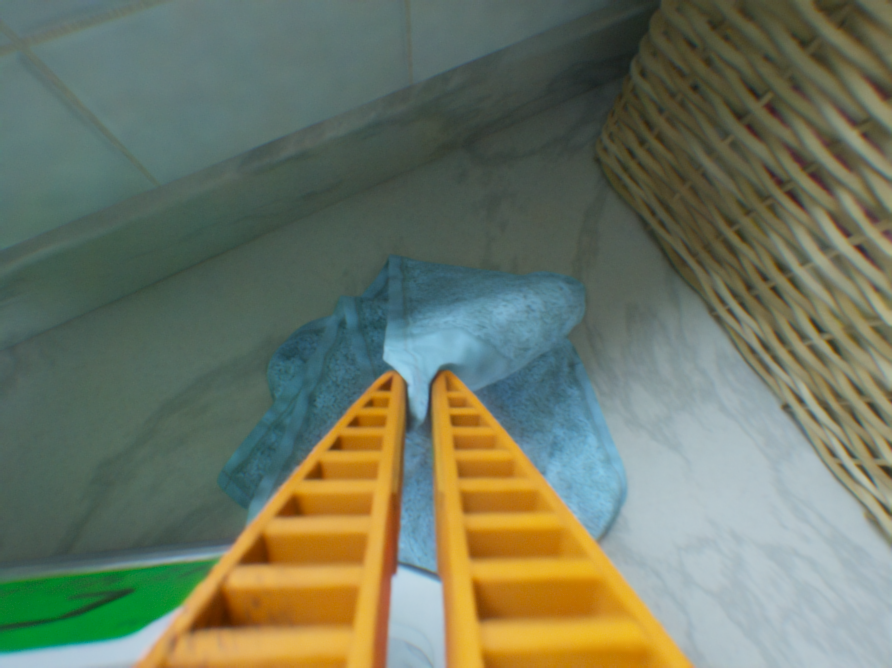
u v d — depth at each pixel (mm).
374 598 55
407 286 212
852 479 250
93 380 252
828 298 204
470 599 56
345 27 201
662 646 50
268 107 217
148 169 213
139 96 181
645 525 243
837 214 183
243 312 268
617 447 255
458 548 64
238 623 59
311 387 230
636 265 291
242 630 60
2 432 241
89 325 261
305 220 289
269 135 232
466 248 289
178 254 257
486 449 98
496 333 160
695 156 230
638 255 293
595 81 324
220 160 229
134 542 228
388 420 100
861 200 173
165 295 269
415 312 177
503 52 262
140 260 246
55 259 216
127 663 78
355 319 228
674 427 260
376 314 230
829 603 235
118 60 166
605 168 303
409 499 226
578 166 312
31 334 252
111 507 232
